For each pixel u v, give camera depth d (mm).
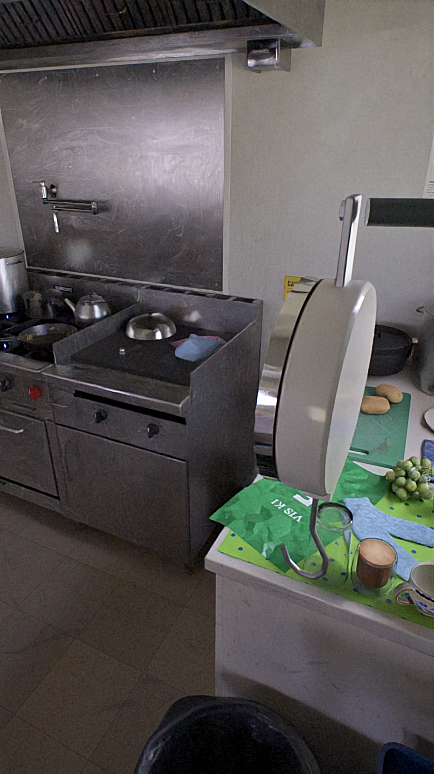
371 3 1554
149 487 1860
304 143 1810
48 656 1768
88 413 1847
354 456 1321
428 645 852
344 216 381
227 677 1164
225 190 2010
